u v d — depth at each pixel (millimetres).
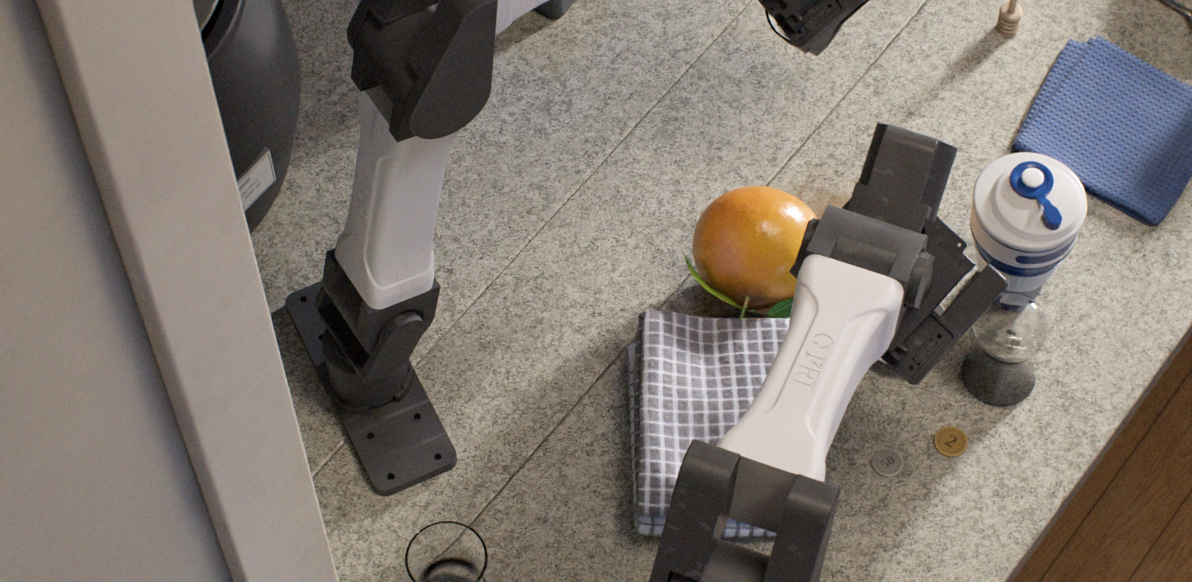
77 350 1238
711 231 1909
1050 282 1983
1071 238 1866
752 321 1899
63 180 1142
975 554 1856
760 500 1412
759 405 1424
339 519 1881
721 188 2036
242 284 1312
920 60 2103
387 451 1900
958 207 2023
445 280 1993
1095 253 1997
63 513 1319
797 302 1493
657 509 1815
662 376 1860
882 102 2080
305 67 2110
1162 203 2011
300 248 2012
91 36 1064
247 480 1452
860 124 2068
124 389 1302
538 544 1867
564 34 2124
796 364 1447
